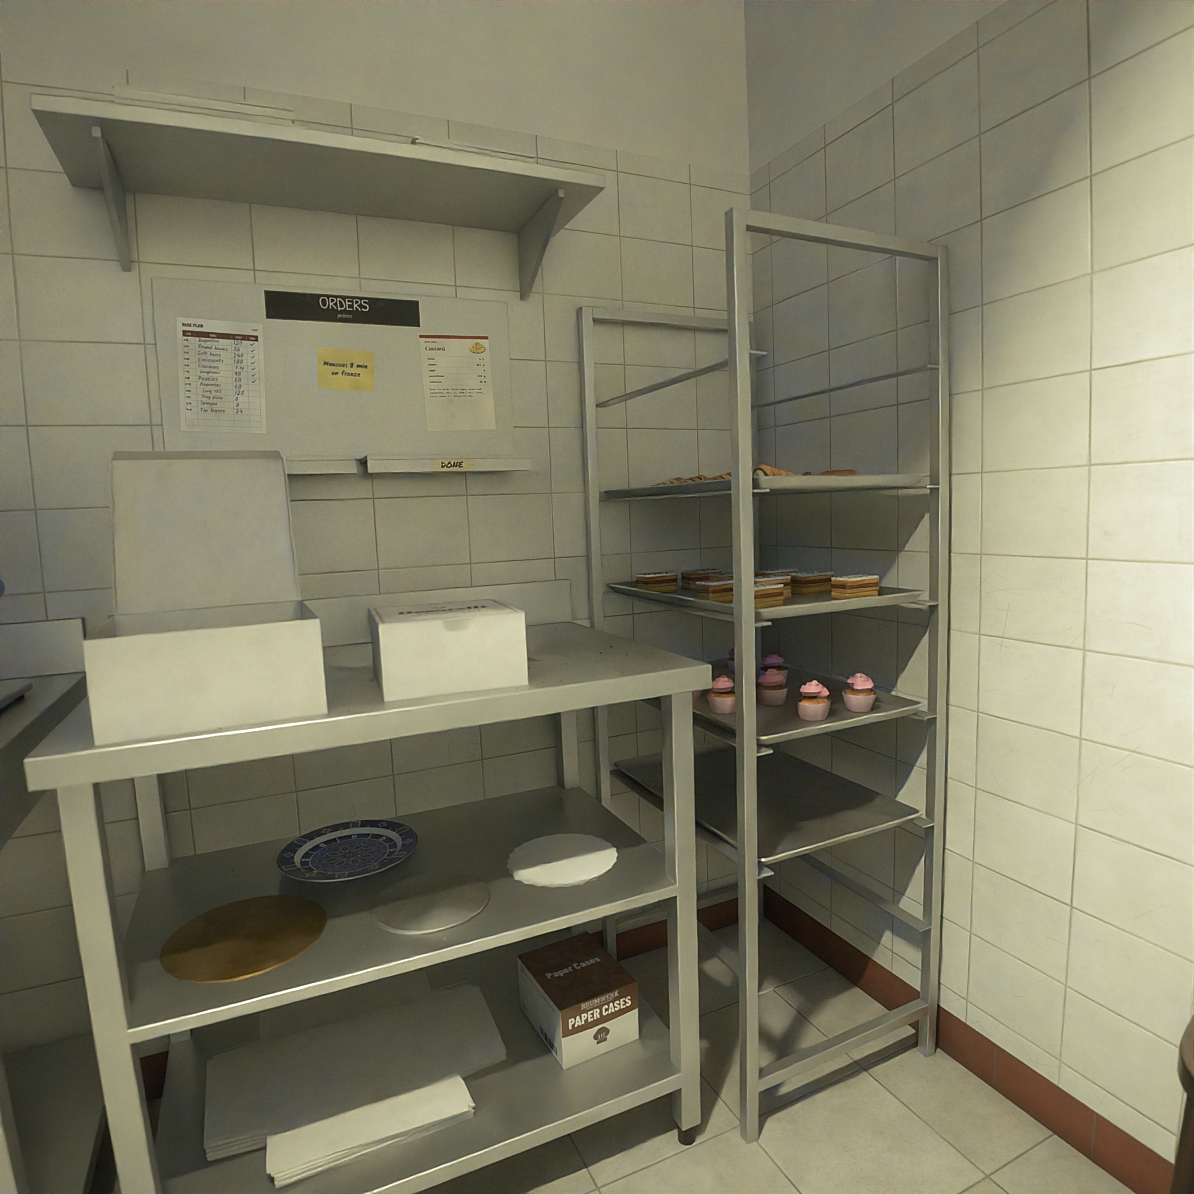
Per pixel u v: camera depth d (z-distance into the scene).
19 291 1.256
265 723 0.944
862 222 1.543
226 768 1.465
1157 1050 1.115
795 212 1.727
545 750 1.757
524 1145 1.165
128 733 0.881
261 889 1.276
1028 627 1.279
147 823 1.347
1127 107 1.050
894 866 1.609
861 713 1.445
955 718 1.435
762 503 1.937
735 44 1.821
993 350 1.295
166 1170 1.100
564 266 1.680
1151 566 1.085
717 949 1.425
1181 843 1.071
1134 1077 1.150
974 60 1.268
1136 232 1.060
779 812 1.525
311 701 0.976
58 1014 1.367
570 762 1.706
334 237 1.470
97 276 1.305
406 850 1.364
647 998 1.739
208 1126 1.153
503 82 1.585
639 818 1.883
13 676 1.281
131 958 1.071
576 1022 1.310
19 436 1.275
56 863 1.350
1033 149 1.190
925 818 1.464
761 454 1.924
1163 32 0.993
